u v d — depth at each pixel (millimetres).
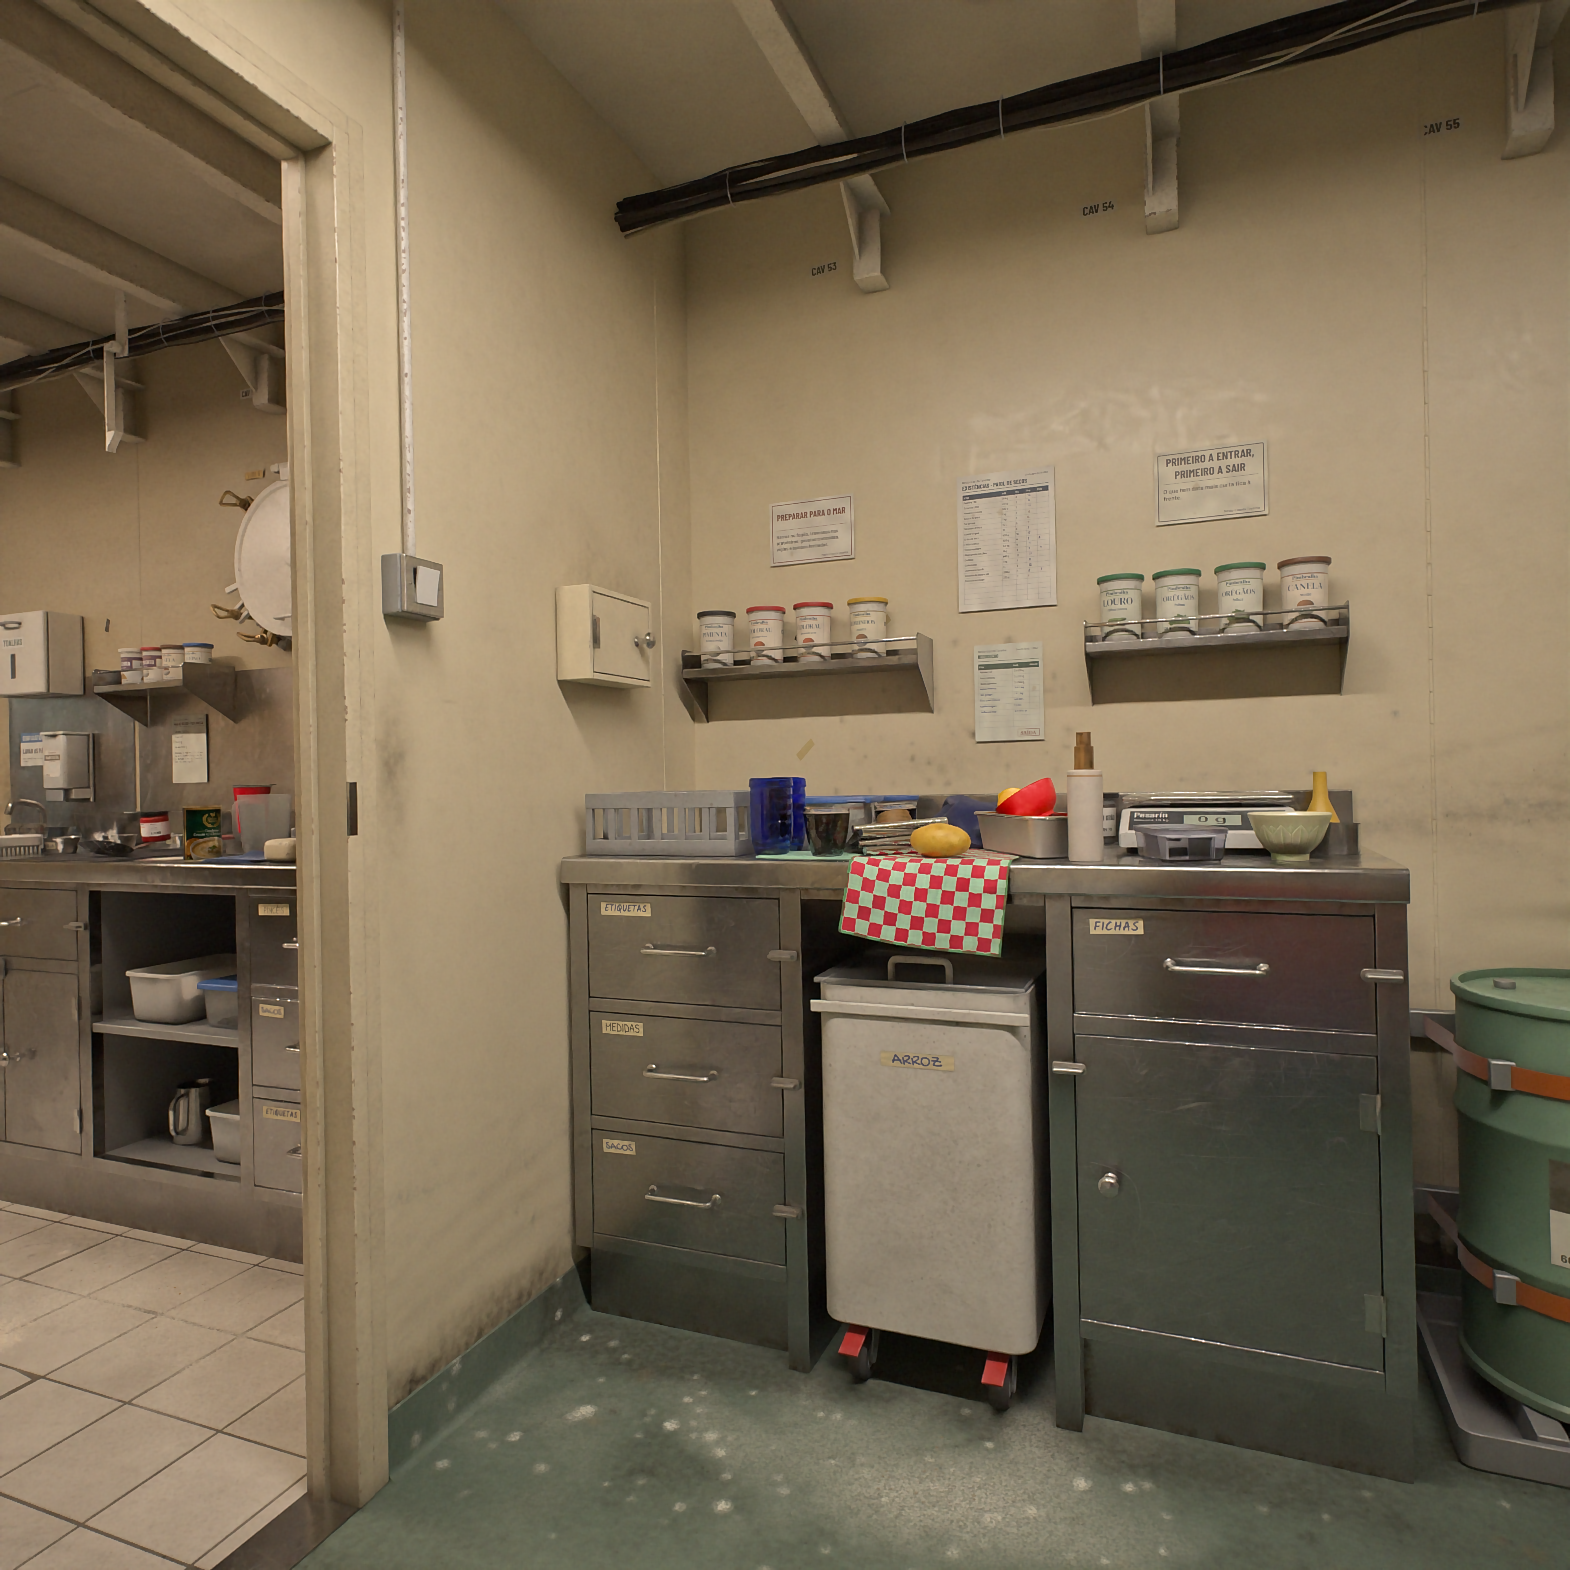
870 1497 1478
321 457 1488
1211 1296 1539
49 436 3403
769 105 2135
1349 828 1650
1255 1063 1514
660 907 1891
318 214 1486
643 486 2295
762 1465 1551
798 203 2391
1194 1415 1596
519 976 1849
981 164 2229
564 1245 1963
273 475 3026
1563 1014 1514
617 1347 1880
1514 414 1867
